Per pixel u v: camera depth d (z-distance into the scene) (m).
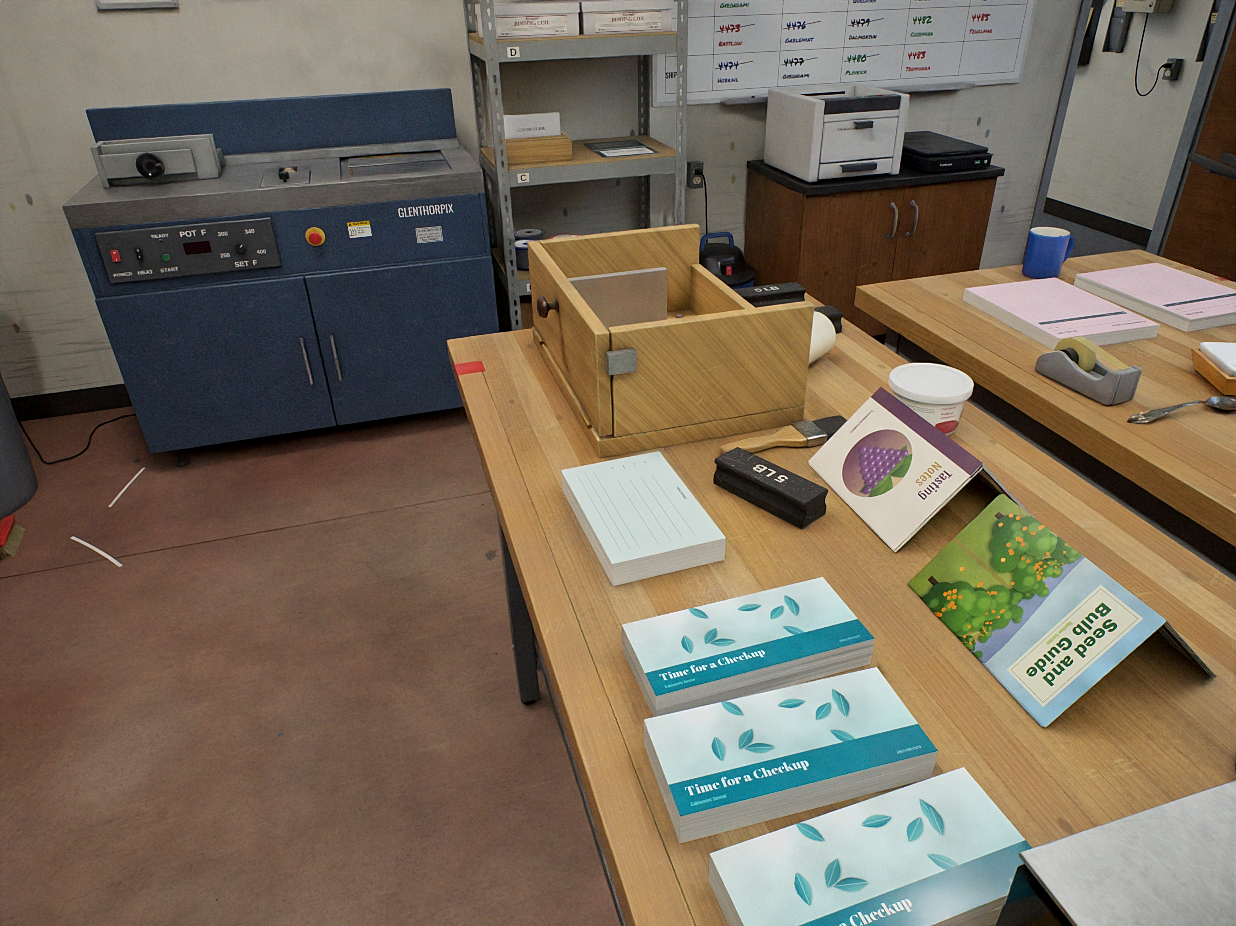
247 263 2.663
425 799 1.762
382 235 2.757
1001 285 1.716
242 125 2.903
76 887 1.608
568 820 1.712
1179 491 1.123
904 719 0.733
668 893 0.635
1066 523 1.038
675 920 0.617
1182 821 0.468
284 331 2.795
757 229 3.672
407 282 2.837
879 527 1.024
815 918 0.582
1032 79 3.882
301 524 2.648
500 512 1.108
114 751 1.888
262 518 2.680
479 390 1.396
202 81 2.932
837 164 3.216
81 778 1.826
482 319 2.979
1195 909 0.425
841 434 1.150
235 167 2.883
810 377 1.414
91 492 2.835
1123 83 4.923
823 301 3.479
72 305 3.154
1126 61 4.880
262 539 2.581
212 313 2.700
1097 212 5.251
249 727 1.940
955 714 0.780
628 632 0.835
